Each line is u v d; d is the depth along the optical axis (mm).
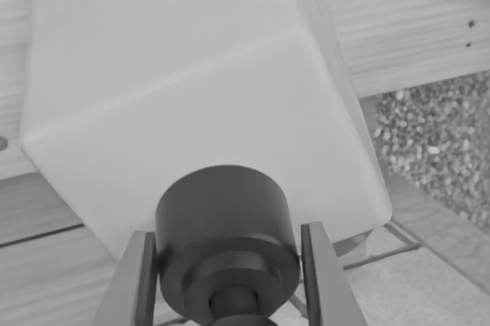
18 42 503
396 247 1213
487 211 1874
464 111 1732
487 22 657
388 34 620
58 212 902
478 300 1104
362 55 617
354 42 609
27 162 534
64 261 928
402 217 1275
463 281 1140
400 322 1067
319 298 190
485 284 1127
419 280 1144
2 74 506
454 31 646
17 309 925
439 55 648
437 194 1787
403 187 1353
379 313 1083
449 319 1071
